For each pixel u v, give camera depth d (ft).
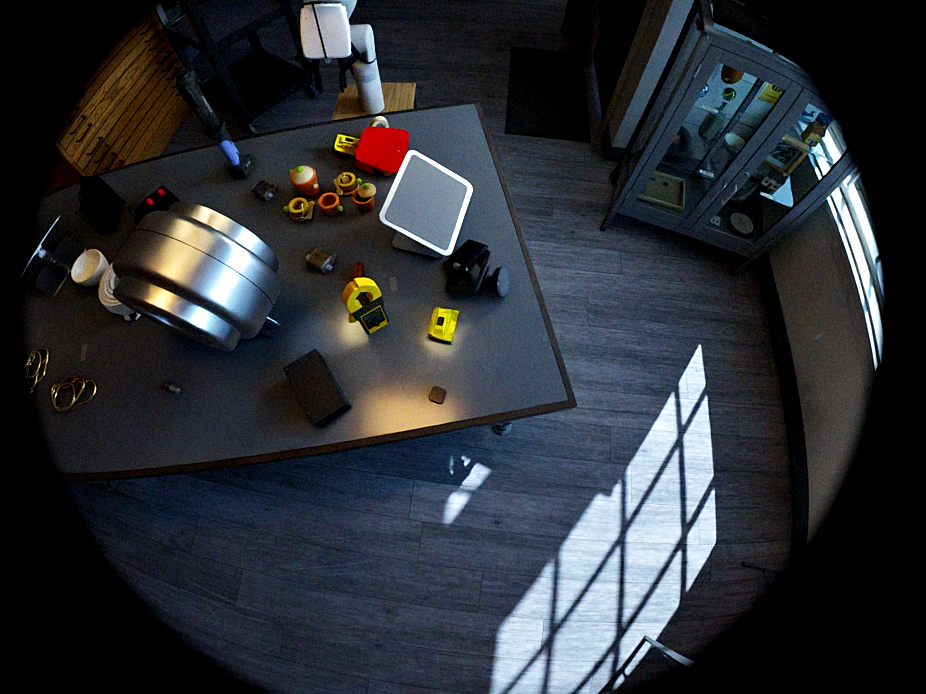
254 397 2.717
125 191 3.607
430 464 5.128
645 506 4.850
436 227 2.989
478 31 9.484
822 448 4.405
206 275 2.004
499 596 4.441
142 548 4.570
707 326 5.934
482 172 3.600
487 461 5.138
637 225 6.772
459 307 3.009
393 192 2.895
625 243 6.607
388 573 4.562
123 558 4.476
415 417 2.656
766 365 5.638
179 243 1.960
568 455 5.157
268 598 4.400
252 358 2.842
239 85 7.695
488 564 4.603
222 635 4.154
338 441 2.590
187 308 1.999
